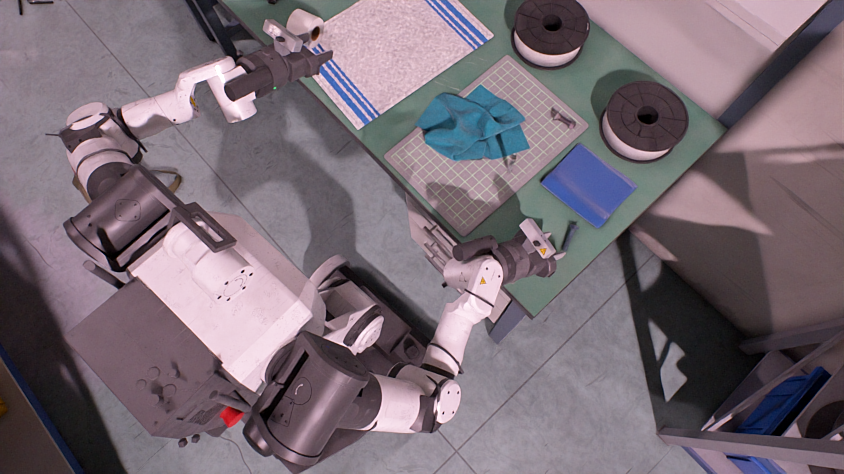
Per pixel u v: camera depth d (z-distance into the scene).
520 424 1.958
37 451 1.830
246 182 2.282
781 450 1.253
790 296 1.683
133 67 2.475
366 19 1.493
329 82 1.432
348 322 1.367
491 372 2.017
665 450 1.921
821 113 1.184
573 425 1.953
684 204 1.783
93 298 2.137
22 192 2.288
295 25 1.400
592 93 1.411
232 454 1.945
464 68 1.443
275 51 1.128
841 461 1.078
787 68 1.137
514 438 1.943
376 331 1.489
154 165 2.316
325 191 2.262
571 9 1.417
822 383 1.691
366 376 0.764
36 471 1.810
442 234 1.483
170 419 0.722
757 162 1.420
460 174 1.342
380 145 1.376
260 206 2.246
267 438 0.736
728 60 1.248
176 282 0.787
